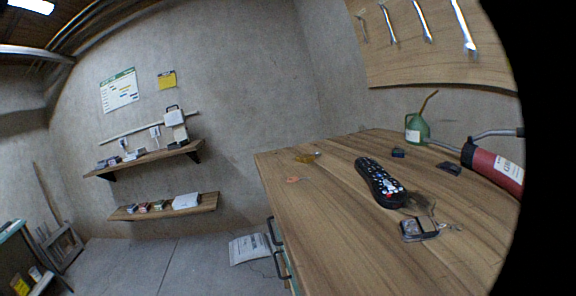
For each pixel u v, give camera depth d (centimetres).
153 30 99.7
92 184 131.2
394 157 33.1
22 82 56.9
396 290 7.9
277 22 103.6
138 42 101.2
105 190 133.6
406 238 12.1
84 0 60.3
